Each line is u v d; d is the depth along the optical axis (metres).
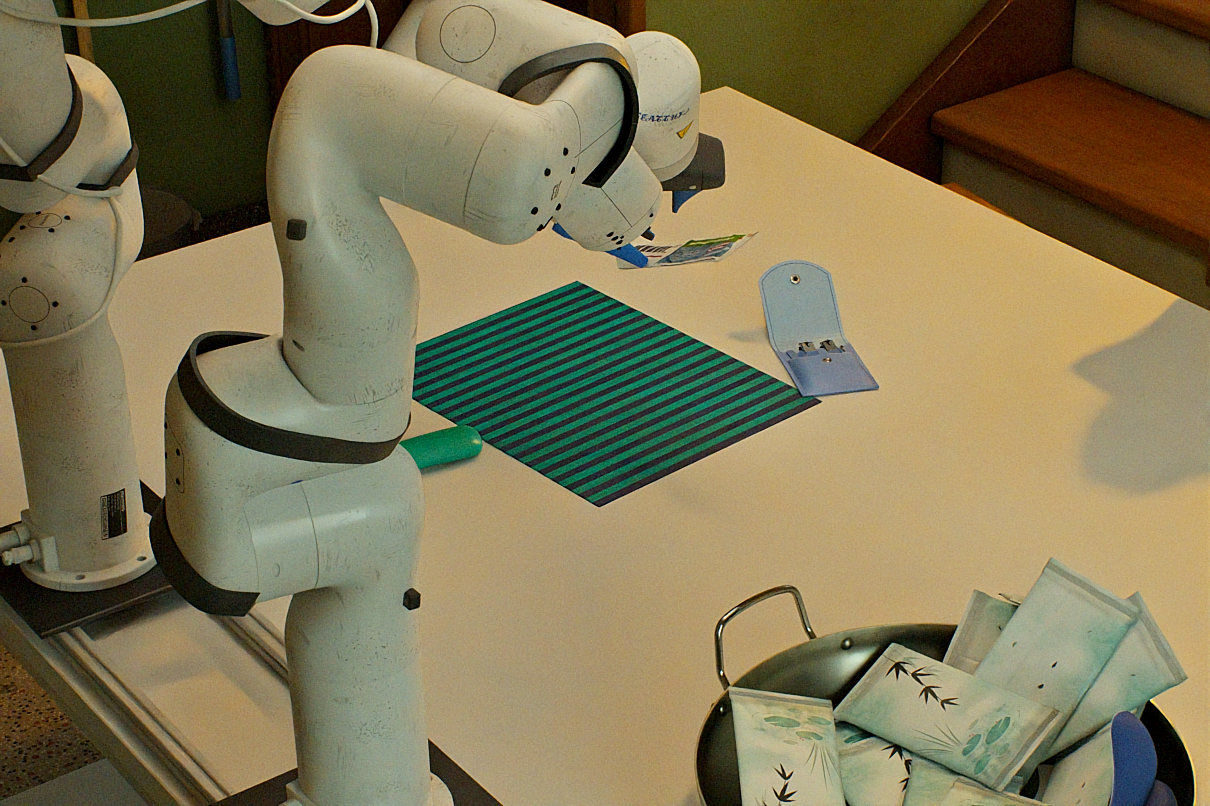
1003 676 1.865
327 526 1.615
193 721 1.955
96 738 2.022
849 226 2.743
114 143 2.021
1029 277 2.620
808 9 3.683
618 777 1.879
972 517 2.198
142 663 2.027
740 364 2.459
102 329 1.990
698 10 3.556
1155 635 1.840
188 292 2.633
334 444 1.543
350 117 1.458
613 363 2.467
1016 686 1.859
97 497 2.053
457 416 2.378
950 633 1.930
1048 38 3.966
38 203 1.931
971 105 3.882
